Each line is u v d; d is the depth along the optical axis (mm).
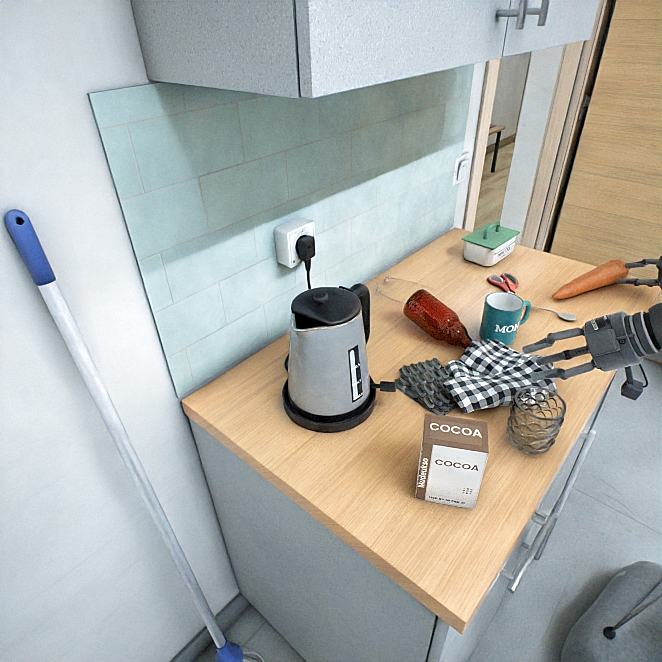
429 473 680
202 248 830
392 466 774
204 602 1014
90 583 935
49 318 679
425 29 576
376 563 668
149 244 749
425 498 717
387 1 509
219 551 1246
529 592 1470
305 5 436
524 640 1360
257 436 836
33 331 669
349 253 1174
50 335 690
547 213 2399
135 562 1013
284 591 1063
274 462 788
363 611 799
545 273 1290
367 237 1208
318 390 801
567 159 2232
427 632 672
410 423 851
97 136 637
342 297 788
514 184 2437
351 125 1004
